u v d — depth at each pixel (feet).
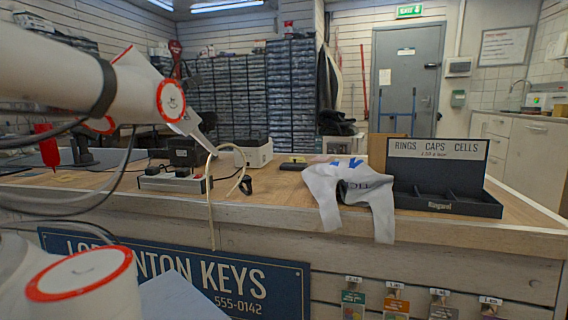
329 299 2.488
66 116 1.096
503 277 2.038
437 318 2.110
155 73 1.891
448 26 11.696
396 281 2.276
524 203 2.262
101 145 7.663
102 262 1.261
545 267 1.950
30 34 0.930
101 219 3.066
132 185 3.047
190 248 2.770
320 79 10.957
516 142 8.700
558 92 8.449
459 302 2.168
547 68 10.225
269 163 3.897
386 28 12.304
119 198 2.766
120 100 1.254
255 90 14.170
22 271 1.235
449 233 1.962
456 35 11.689
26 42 0.894
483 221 1.960
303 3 10.428
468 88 11.994
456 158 2.351
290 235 2.451
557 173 7.006
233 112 14.804
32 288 1.110
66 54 1.016
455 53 11.768
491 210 1.991
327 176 2.409
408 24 12.036
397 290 2.283
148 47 13.175
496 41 11.354
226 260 2.678
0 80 0.854
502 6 11.089
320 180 2.387
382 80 12.870
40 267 1.259
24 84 0.908
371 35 12.571
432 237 2.001
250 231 2.557
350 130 9.864
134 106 1.346
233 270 2.682
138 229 2.946
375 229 2.041
